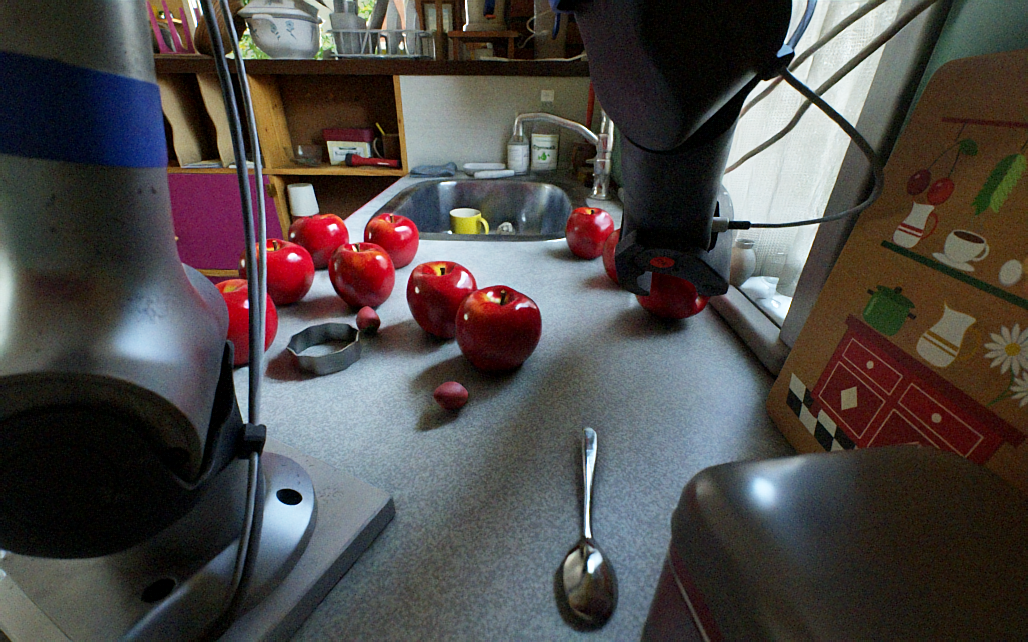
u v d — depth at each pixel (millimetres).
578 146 1190
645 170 256
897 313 235
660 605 168
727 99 205
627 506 263
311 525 223
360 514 235
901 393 228
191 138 1392
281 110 1393
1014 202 186
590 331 452
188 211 1421
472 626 203
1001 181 192
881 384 240
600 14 189
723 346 427
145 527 140
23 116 113
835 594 108
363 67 1197
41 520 122
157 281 150
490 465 290
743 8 180
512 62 1178
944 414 205
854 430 254
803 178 441
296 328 452
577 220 613
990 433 185
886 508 131
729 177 594
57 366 119
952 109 217
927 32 256
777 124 468
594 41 202
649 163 248
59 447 120
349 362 391
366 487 251
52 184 123
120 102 125
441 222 1180
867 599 107
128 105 127
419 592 217
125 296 141
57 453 120
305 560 212
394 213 870
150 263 147
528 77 1199
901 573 113
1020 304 180
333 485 252
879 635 100
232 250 1483
